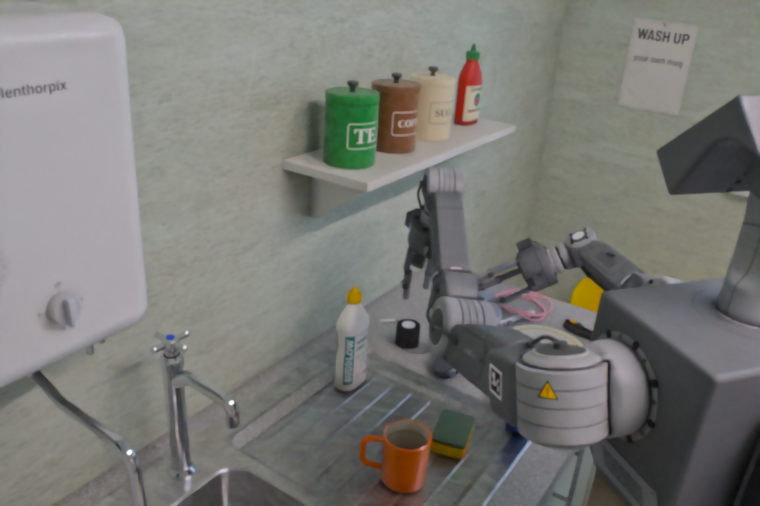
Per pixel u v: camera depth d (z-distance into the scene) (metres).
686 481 0.679
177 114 1.022
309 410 1.292
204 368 1.241
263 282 1.318
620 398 0.703
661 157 0.741
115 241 0.767
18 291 0.679
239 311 1.281
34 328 0.707
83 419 0.773
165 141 1.017
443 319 1.021
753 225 0.716
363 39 1.370
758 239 0.711
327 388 1.362
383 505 1.077
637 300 0.767
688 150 0.701
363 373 1.370
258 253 1.280
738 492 0.722
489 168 2.123
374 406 1.317
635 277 1.253
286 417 1.268
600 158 2.399
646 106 2.249
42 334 0.718
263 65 1.149
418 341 1.521
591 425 0.694
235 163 1.159
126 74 0.723
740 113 0.632
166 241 1.076
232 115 1.121
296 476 1.125
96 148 0.711
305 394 1.332
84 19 0.668
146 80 0.957
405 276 1.378
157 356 1.130
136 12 0.910
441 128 1.458
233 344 1.293
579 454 1.354
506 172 2.258
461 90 1.589
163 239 1.069
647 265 2.422
